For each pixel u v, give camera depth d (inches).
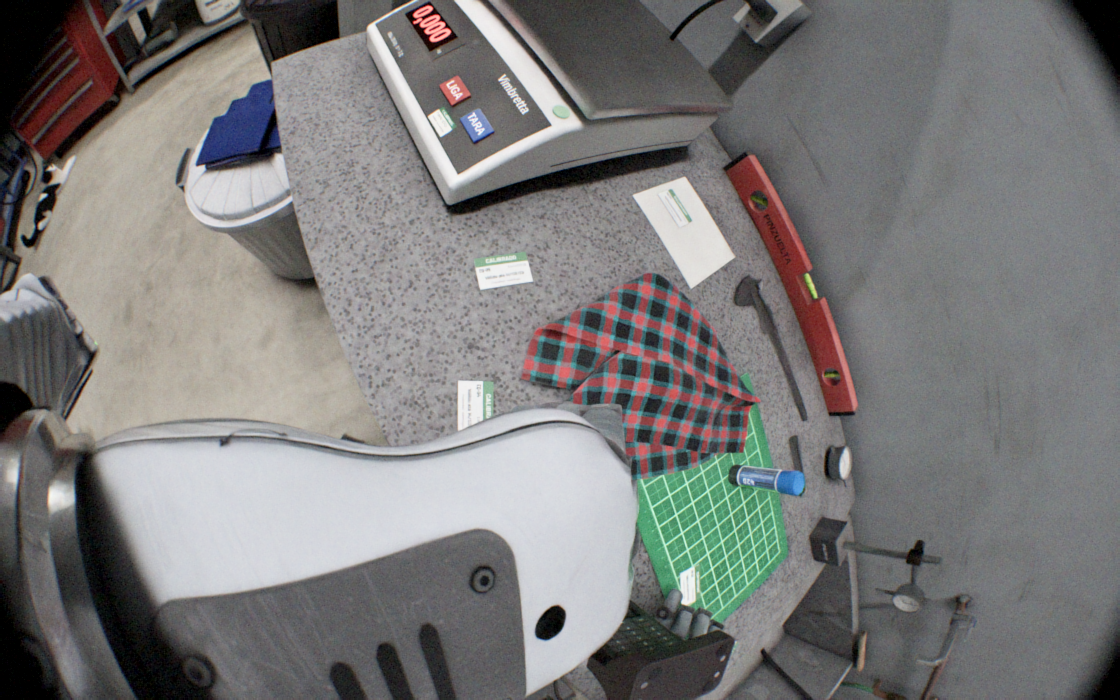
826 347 17.89
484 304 11.75
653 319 13.55
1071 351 4.45
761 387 16.71
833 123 12.25
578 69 9.19
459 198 10.87
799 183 16.01
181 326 28.35
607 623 2.13
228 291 32.16
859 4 6.59
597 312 12.64
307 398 36.10
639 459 13.16
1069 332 4.44
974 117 5.52
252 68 31.87
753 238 18.17
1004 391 8.95
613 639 8.09
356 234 10.20
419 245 11.06
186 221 28.58
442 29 9.19
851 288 16.29
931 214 10.16
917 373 14.14
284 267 31.00
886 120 9.71
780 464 16.83
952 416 12.49
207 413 29.50
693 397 13.47
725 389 14.11
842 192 14.05
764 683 28.28
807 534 17.63
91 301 18.30
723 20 12.93
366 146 10.49
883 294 14.58
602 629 2.08
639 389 12.94
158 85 20.31
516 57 9.57
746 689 28.87
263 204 19.28
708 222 16.64
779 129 15.08
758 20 10.51
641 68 10.46
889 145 10.34
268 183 18.91
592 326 12.50
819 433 18.82
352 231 10.15
